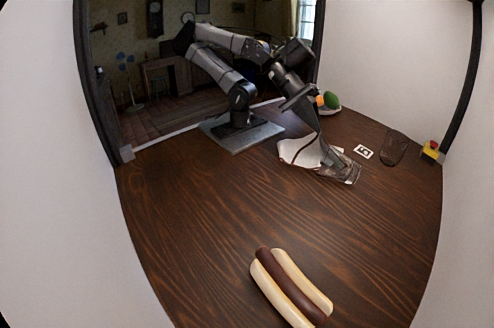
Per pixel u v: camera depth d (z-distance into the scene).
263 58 0.413
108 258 0.142
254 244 0.303
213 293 0.229
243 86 0.492
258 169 0.459
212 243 0.300
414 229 0.306
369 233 0.313
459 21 0.225
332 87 0.864
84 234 0.116
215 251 0.288
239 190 0.403
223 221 0.338
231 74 0.490
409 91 0.571
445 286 0.138
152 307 0.164
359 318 0.186
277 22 3.122
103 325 0.056
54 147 0.109
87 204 0.157
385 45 0.558
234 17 3.172
